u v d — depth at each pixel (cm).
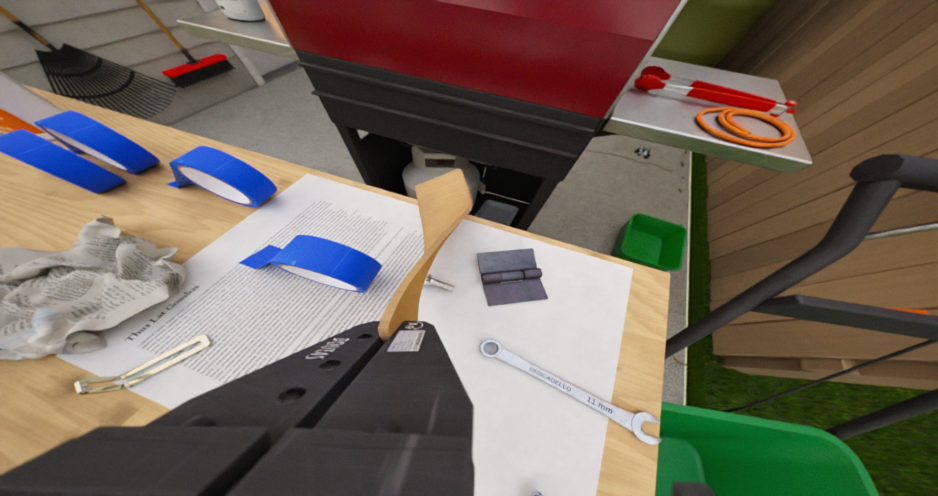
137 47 139.1
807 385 39.8
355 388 6.8
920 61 85.4
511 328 23.4
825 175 94.2
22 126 31.1
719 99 46.8
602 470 18.2
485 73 41.2
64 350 18.9
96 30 125.8
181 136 35.6
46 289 19.7
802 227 92.8
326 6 40.0
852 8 122.6
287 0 41.1
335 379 7.3
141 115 146.7
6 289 21.1
